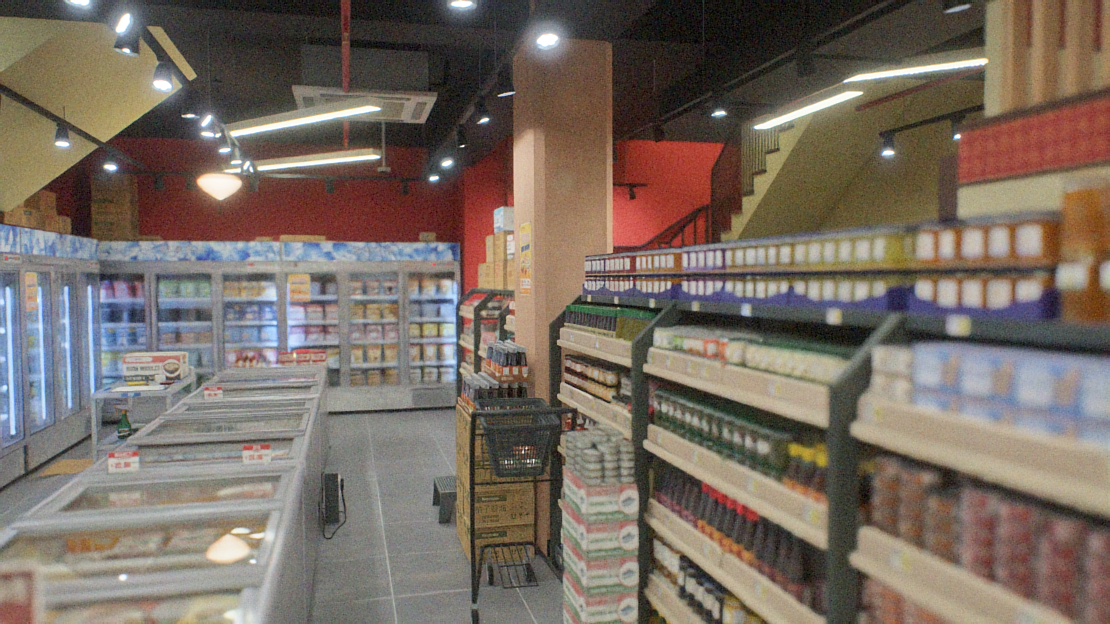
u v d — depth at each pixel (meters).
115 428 8.603
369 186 10.165
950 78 5.118
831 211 8.351
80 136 6.027
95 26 4.732
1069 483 1.256
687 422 2.742
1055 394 1.311
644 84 7.018
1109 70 1.759
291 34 4.550
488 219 9.551
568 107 4.470
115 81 5.605
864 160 7.745
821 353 1.965
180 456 3.846
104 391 5.029
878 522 1.756
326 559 4.524
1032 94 1.958
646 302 3.383
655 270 3.310
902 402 1.674
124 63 5.452
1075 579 1.301
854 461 1.800
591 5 3.920
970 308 1.631
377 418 9.129
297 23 4.356
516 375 4.453
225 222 9.761
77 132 5.603
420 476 6.422
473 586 3.584
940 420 1.539
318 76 5.381
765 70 4.235
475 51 5.972
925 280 1.765
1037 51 1.941
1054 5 1.933
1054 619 1.299
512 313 5.652
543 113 4.440
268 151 9.851
